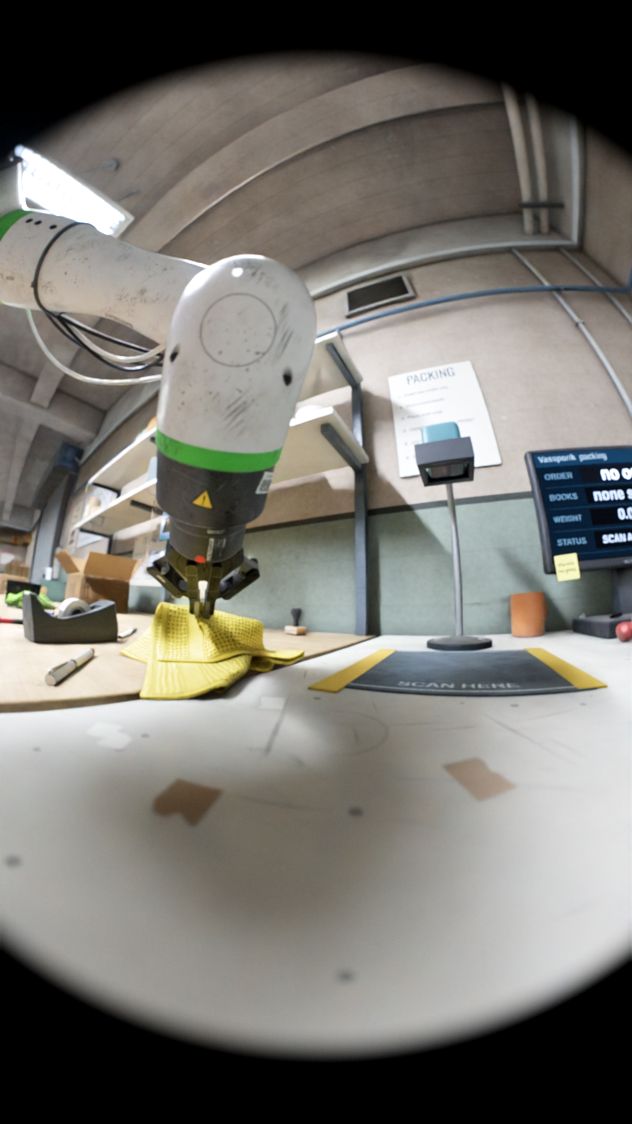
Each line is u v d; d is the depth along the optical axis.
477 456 0.697
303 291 0.120
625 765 0.053
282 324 0.125
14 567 4.144
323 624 0.838
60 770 0.061
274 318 0.120
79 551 2.155
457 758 0.102
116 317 0.179
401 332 0.896
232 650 0.297
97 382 0.264
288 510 0.977
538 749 0.092
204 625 0.323
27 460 3.373
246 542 1.045
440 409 0.770
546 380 0.617
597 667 0.191
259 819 0.067
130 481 1.580
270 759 0.110
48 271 0.100
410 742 0.126
